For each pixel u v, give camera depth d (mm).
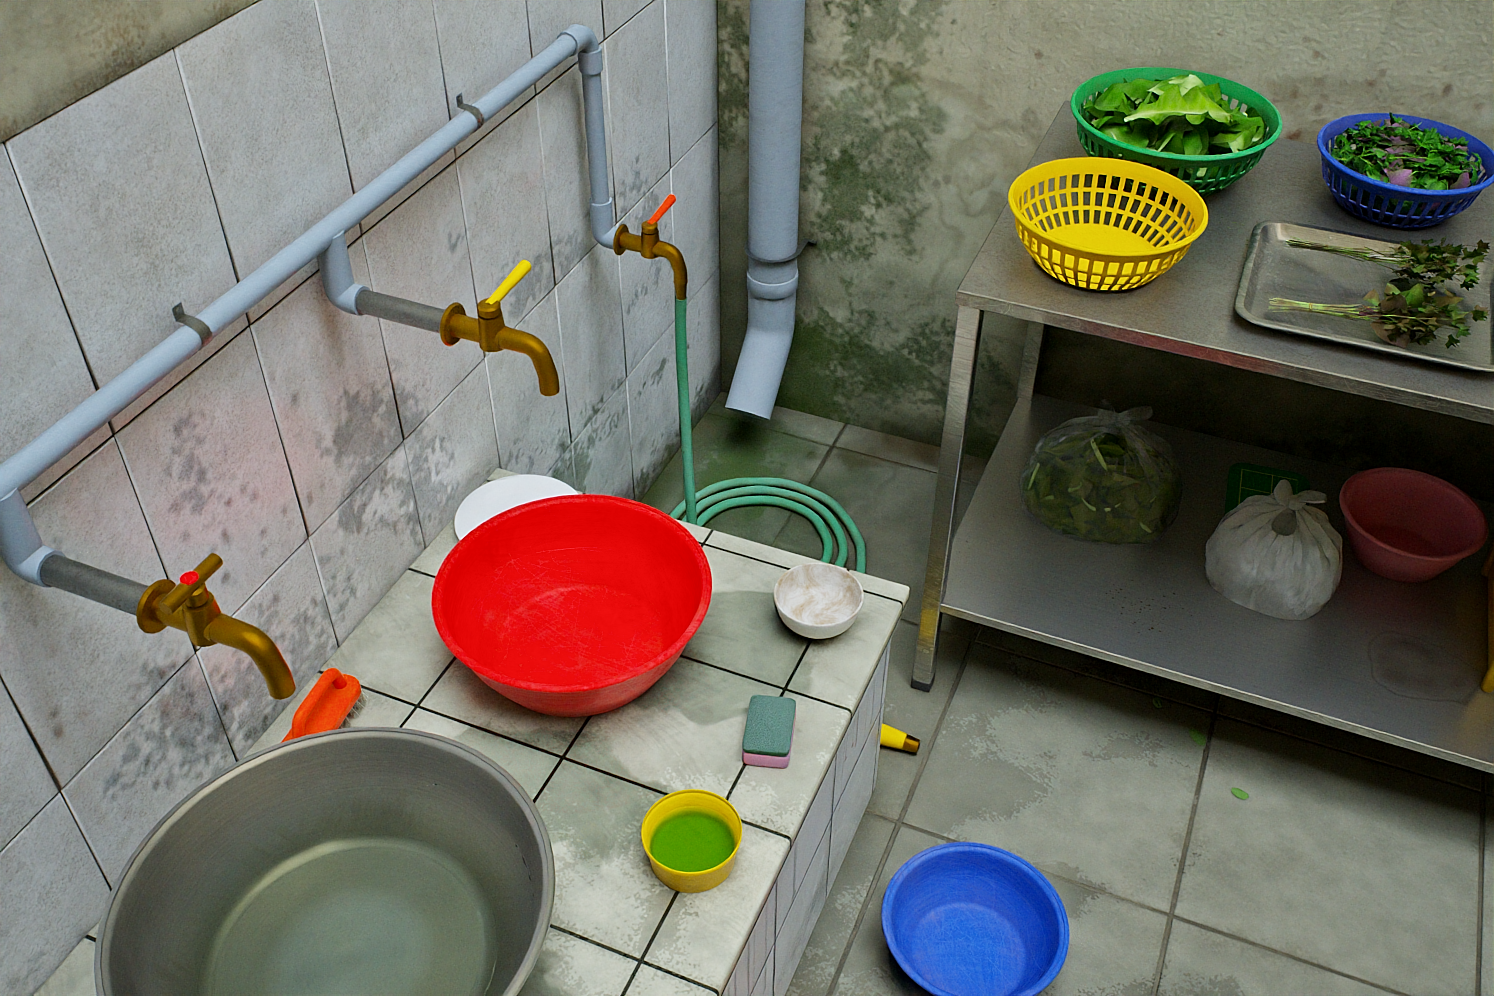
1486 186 1810
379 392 1696
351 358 1623
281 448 1544
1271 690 1992
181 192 1301
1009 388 2579
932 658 2197
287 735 1592
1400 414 2303
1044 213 1854
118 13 1178
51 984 1399
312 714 1616
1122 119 1920
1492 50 1918
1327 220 1896
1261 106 1968
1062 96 2199
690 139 2381
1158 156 1839
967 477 2662
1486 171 1872
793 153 2375
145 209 1264
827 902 1955
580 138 2008
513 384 2014
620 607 1802
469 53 1686
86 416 1211
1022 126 2256
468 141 1735
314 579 1670
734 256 2644
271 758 1461
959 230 2419
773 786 1589
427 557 1876
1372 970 1879
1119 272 1697
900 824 2059
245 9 1317
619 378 2364
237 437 1469
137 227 1261
